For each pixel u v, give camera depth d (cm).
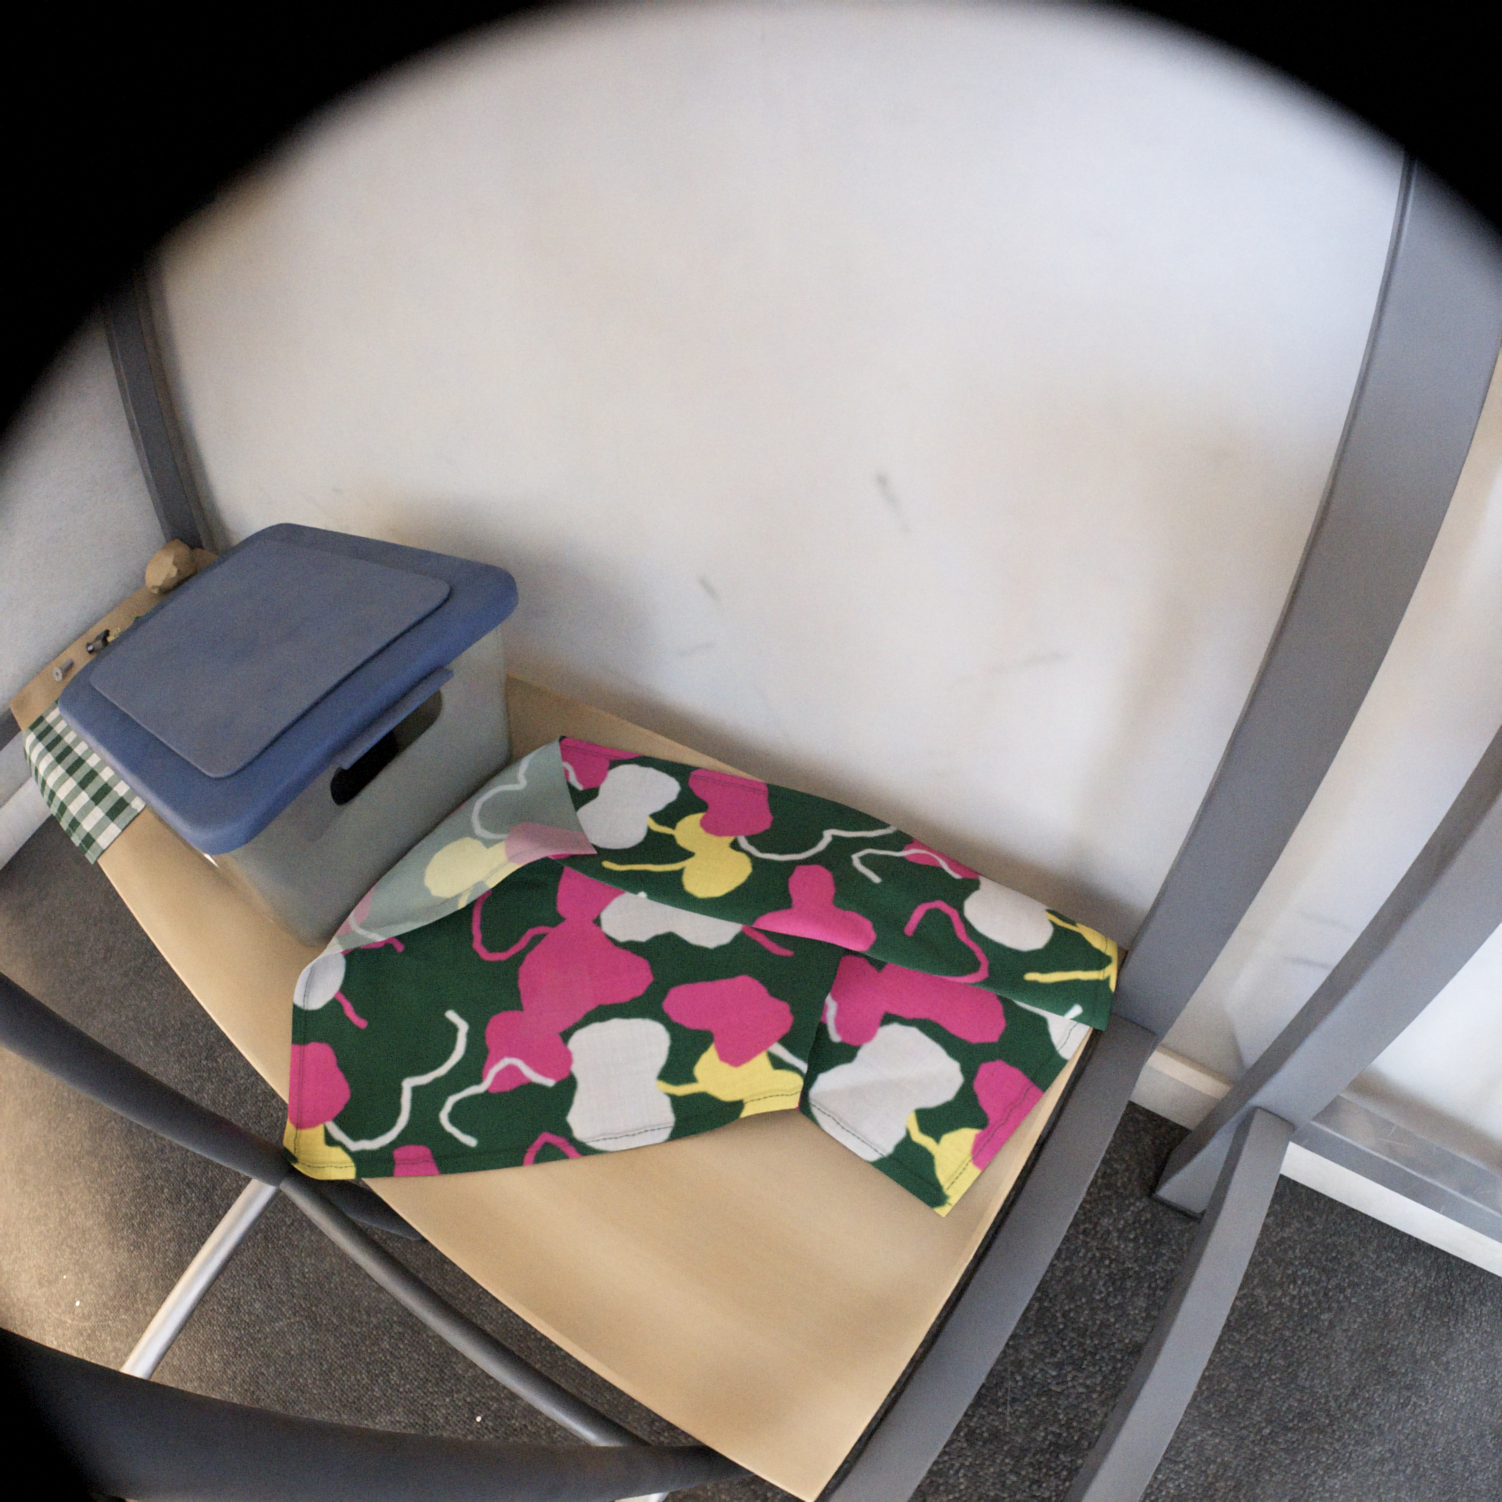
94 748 37.0
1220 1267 38.3
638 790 52.2
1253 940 46.9
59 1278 45.0
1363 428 19.3
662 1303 33.8
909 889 46.6
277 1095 59.5
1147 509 33.2
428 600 42.5
